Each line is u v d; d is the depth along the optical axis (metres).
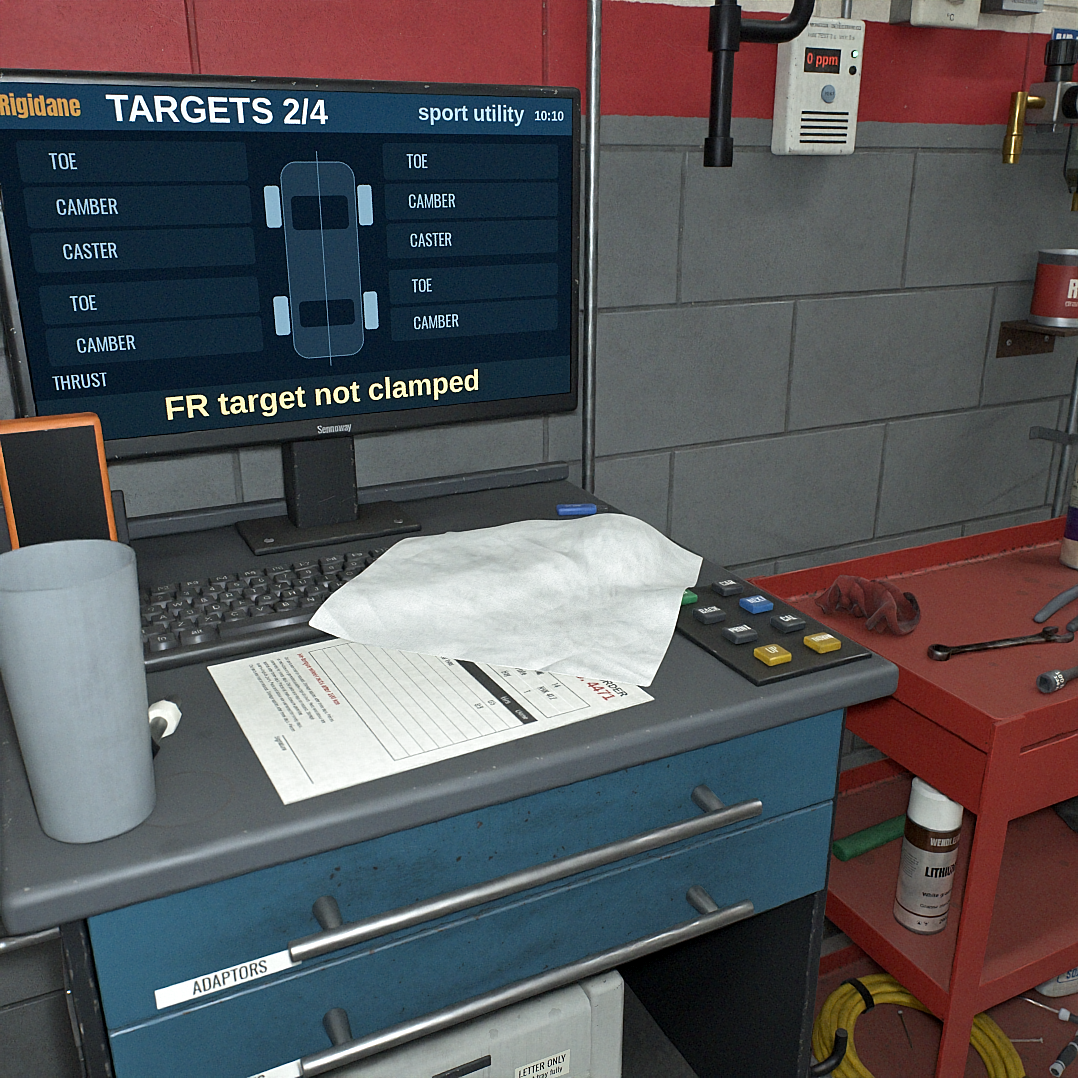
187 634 0.848
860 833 1.486
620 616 0.927
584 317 1.373
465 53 1.217
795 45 1.363
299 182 0.972
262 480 1.263
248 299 0.983
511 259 1.088
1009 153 1.551
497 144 1.044
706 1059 1.156
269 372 1.012
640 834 0.749
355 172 0.992
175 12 1.075
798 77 1.378
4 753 0.716
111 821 0.618
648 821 0.794
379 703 0.779
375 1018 0.734
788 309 1.533
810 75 1.385
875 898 1.393
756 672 0.817
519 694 0.792
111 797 0.613
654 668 0.833
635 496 1.512
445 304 1.071
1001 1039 1.561
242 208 0.957
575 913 0.789
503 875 0.707
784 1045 1.011
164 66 1.085
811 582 1.458
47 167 0.879
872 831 1.489
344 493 1.139
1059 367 1.830
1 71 0.848
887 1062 1.573
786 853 0.875
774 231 1.481
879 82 1.485
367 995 0.724
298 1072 0.717
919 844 1.291
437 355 1.083
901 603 1.371
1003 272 1.702
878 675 0.834
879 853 1.484
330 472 1.125
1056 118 1.543
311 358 1.026
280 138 0.953
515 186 1.066
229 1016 0.679
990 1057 1.536
